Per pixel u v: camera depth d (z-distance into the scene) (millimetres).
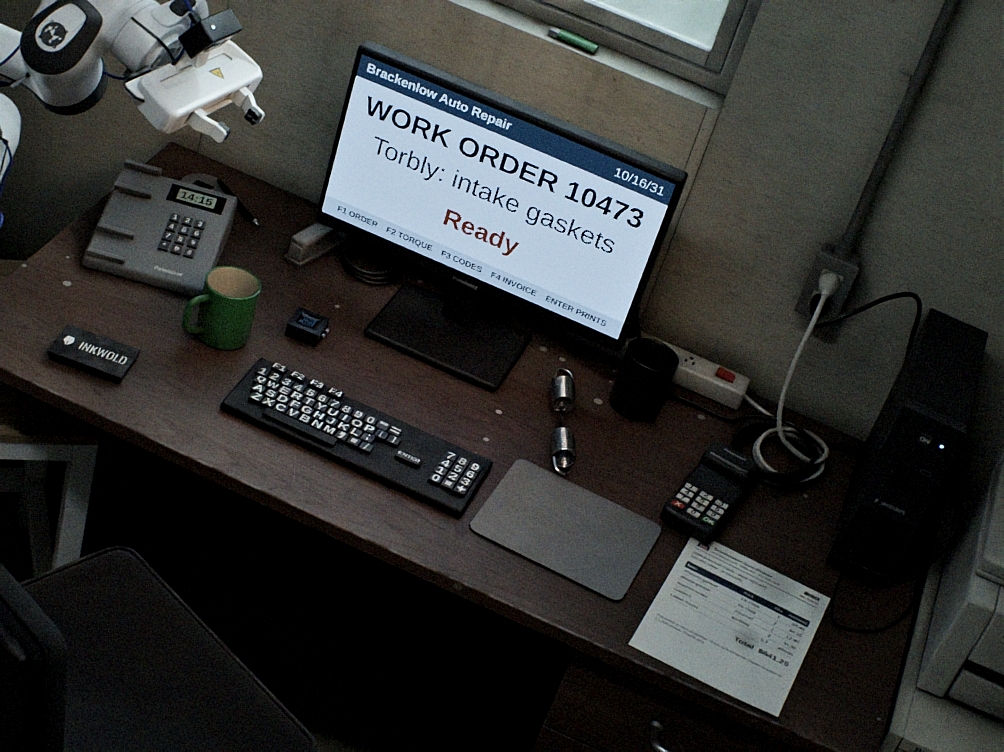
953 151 2573
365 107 2622
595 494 2563
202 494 3398
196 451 2414
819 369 2825
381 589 3362
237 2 2853
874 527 2520
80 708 2351
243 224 2880
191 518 3377
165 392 2495
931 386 2465
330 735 3042
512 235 2645
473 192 2632
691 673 2323
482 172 2610
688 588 2457
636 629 2365
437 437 2554
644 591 2430
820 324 2627
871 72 2558
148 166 2783
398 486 2455
